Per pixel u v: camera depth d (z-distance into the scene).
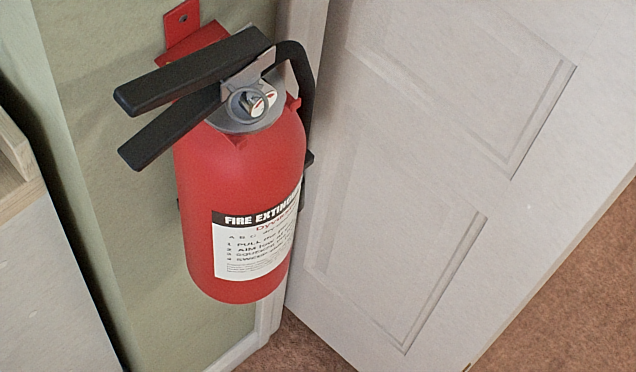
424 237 1.106
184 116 0.645
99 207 0.830
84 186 0.788
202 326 1.363
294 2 0.769
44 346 1.102
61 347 1.146
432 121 0.912
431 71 0.857
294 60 0.703
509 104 0.810
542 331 1.738
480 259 1.038
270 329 1.645
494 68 0.786
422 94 0.902
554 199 0.852
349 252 1.306
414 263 1.177
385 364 1.526
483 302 1.108
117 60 0.672
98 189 0.803
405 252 1.174
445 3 0.772
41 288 0.976
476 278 1.077
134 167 0.634
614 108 0.706
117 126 0.745
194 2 0.683
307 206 1.291
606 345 1.736
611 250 1.822
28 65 0.670
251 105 0.656
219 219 0.768
